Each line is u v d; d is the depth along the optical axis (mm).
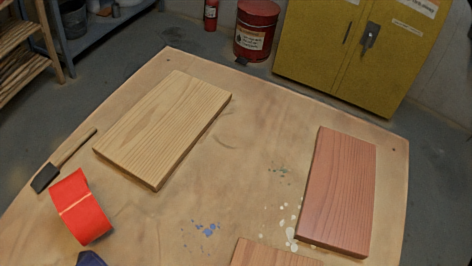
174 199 429
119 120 495
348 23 1481
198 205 426
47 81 1818
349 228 398
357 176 462
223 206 429
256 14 1806
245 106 573
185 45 2198
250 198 442
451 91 1813
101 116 522
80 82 1832
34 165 1373
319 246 393
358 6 1383
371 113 1889
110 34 2247
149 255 368
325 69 1760
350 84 1746
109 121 516
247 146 508
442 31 1566
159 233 391
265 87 617
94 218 321
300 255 374
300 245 397
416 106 2014
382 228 420
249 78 632
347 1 1394
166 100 537
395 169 502
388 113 1745
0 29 1416
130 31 2291
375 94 1703
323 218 407
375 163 483
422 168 1606
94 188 424
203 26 2416
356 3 1377
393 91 1623
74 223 306
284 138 527
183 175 458
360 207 423
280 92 611
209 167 472
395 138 556
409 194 1471
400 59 1463
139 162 443
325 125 559
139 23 2387
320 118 571
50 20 1962
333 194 436
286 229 412
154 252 372
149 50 2121
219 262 372
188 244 385
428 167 1616
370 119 1848
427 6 1168
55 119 1600
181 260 369
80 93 1762
